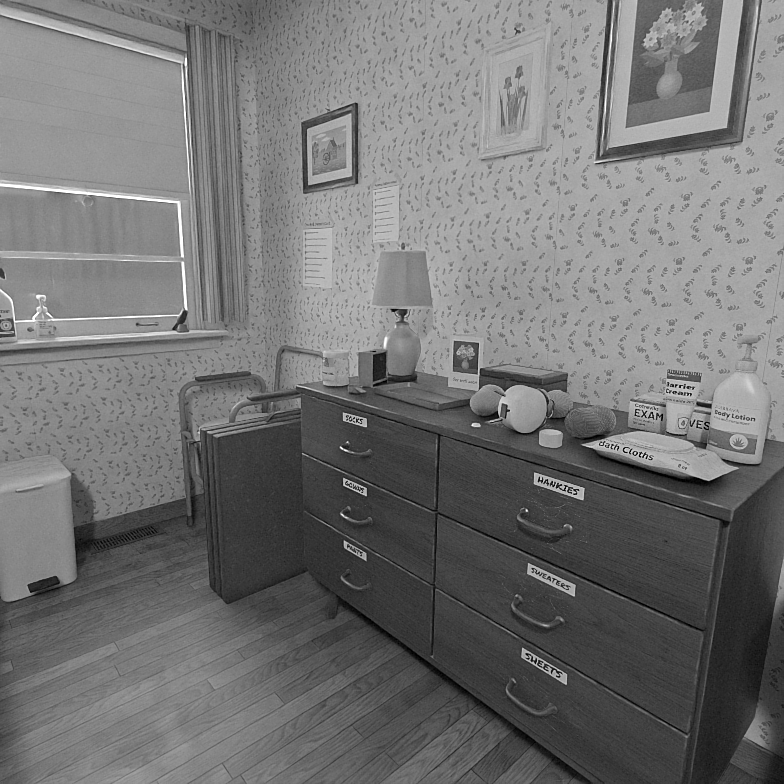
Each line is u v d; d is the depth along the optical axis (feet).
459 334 5.399
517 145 4.901
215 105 7.503
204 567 6.946
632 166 4.216
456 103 5.398
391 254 5.321
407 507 4.419
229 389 8.655
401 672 5.143
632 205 4.255
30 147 6.444
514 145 4.926
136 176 7.261
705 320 3.973
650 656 3.022
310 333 7.895
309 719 4.585
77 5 6.471
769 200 3.592
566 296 4.779
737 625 3.158
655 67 3.981
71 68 6.600
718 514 2.643
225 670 5.141
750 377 3.166
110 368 7.422
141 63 7.100
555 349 4.929
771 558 3.499
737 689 3.453
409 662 5.278
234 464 5.931
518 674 3.763
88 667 5.159
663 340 4.213
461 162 5.447
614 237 4.393
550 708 3.551
